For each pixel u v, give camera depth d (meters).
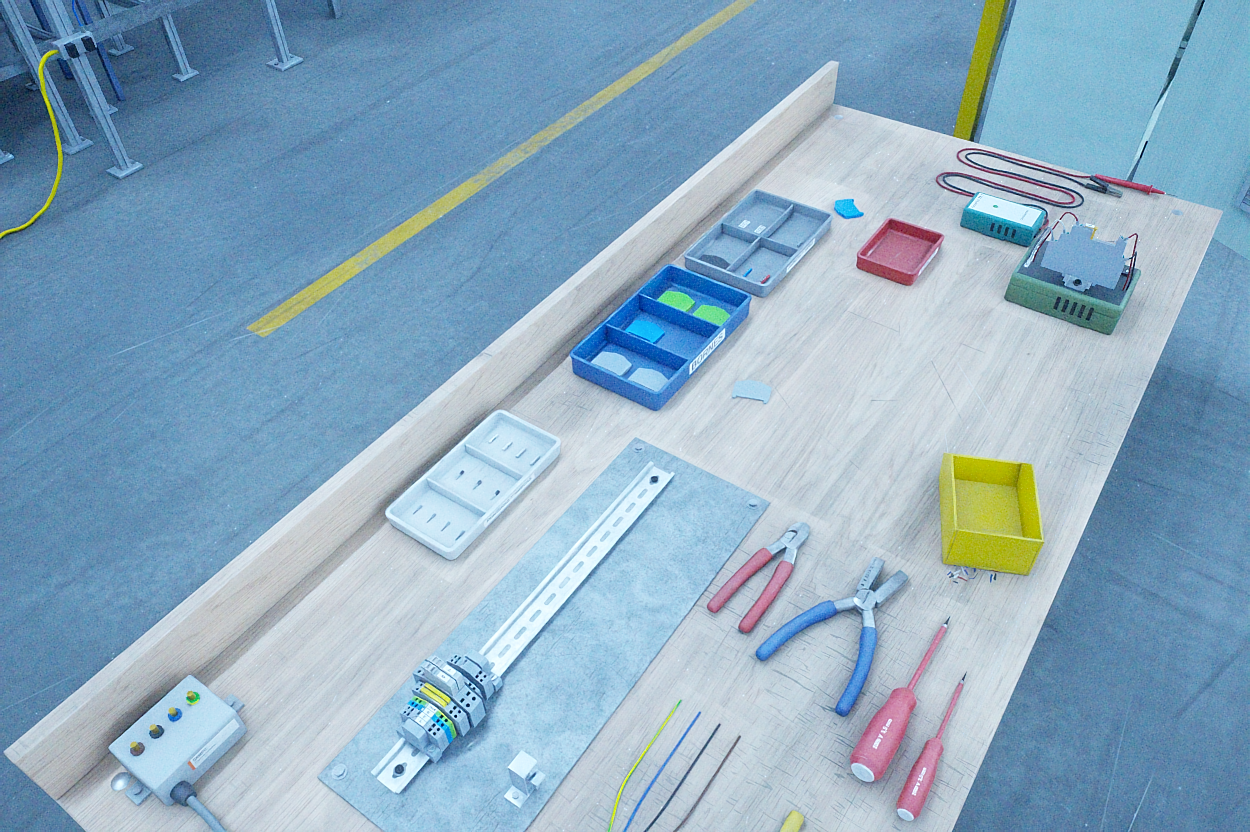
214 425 2.466
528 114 3.650
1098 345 1.264
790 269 1.391
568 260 2.957
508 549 1.043
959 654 0.938
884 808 0.831
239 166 3.415
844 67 3.881
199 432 2.449
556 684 0.921
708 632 0.962
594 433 1.167
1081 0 2.596
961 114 3.091
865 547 1.034
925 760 0.842
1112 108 2.717
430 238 3.060
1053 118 2.830
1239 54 2.388
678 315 1.293
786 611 0.978
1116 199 1.515
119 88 3.776
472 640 0.958
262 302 2.837
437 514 1.075
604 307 1.340
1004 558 0.989
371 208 3.196
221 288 2.892
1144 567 2.085
